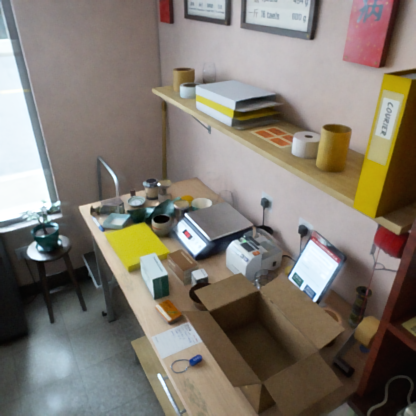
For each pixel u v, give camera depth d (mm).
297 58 1306
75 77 2110
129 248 1622
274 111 1427
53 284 2637
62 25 1965
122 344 2246
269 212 1700
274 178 1601
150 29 2197
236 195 1920
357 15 1034
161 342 1241
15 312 2139
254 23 1446
